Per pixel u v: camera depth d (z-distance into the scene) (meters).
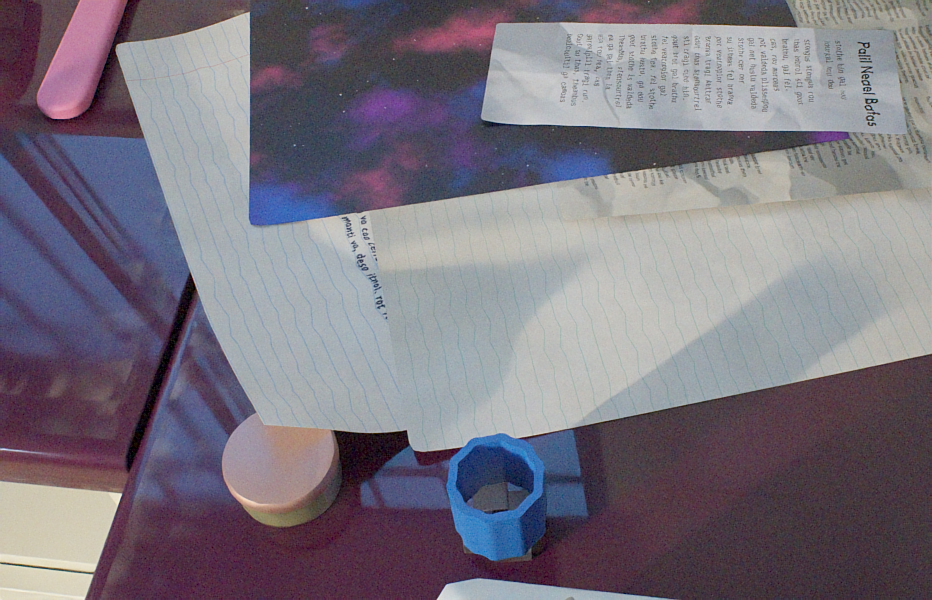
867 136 0.514
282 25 0.600
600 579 0.405
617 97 0.544
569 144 0.528
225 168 0.540
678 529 0.414
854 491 0.417
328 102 0.561
